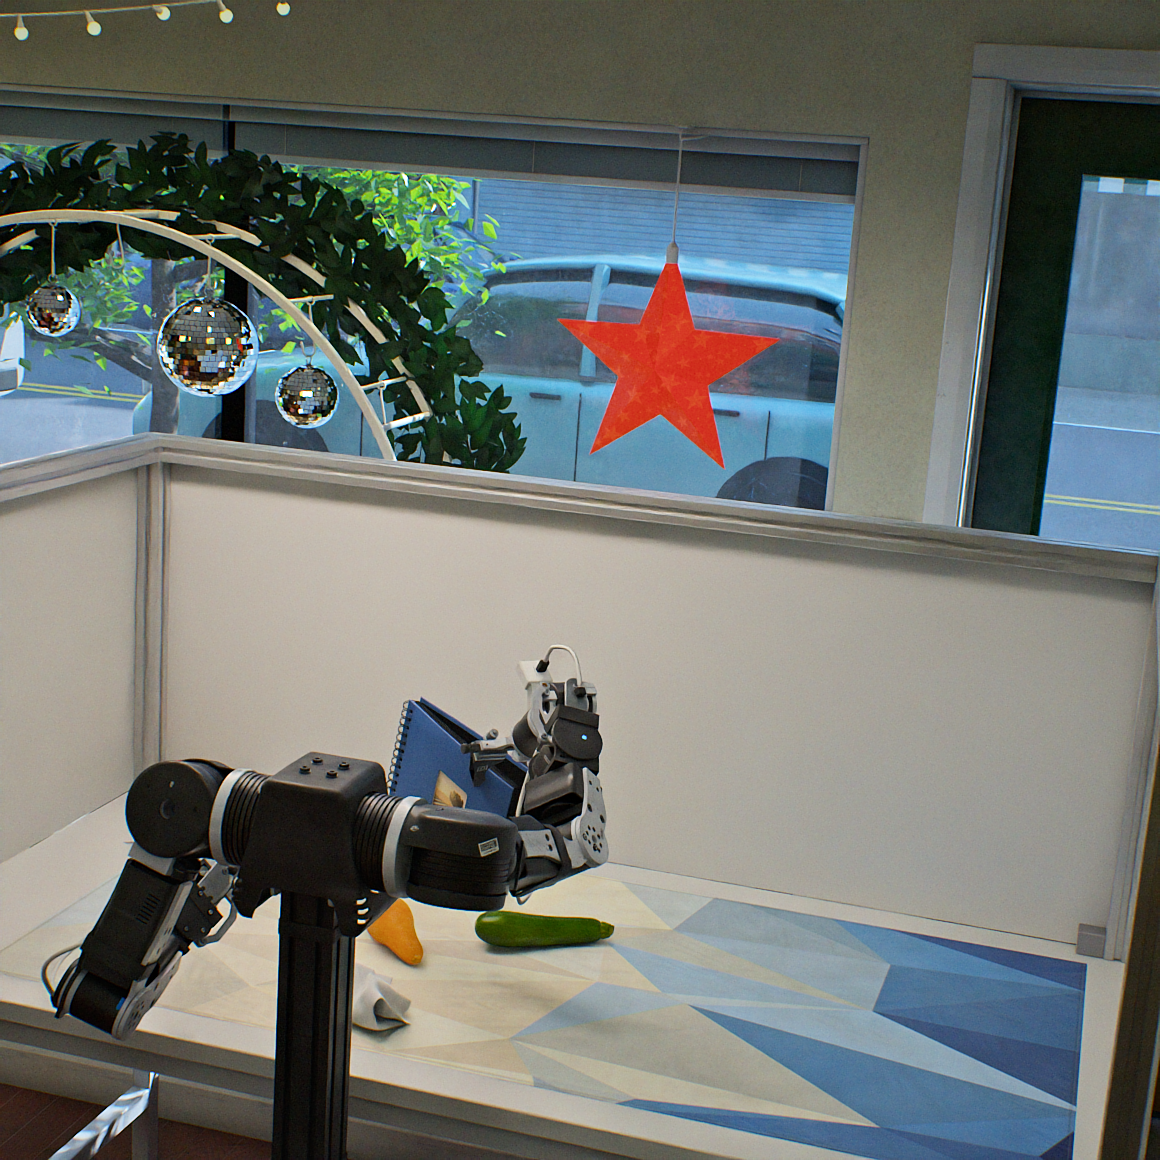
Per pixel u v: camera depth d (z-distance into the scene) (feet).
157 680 10.061
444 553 9.537
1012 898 9.008
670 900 9.148
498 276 27.746
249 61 12.000
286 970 6.198
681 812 9.432
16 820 9.130
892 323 11.181
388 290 11.561
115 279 26.318
